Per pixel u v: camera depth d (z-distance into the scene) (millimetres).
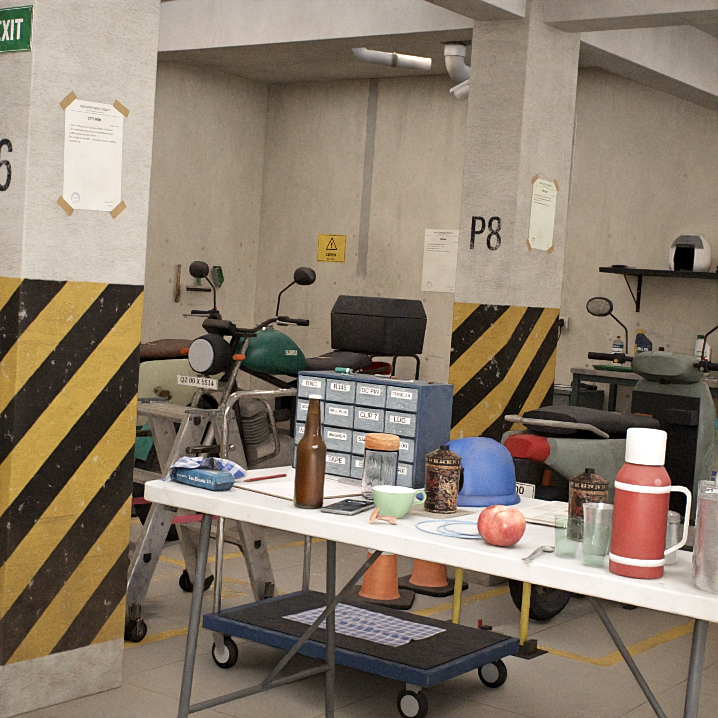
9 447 3540
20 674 3620
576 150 8272
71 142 3599
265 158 9818
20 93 3506
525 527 2621
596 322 8195
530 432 5152
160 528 4497
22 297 3514
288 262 9689
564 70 5749
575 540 2741
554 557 2553
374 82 9212
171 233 9133
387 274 9152
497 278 5581
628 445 2428
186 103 9140
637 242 8028
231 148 9541
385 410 3354
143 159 3818
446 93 8853
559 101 5738
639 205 8019
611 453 5007
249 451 6526
